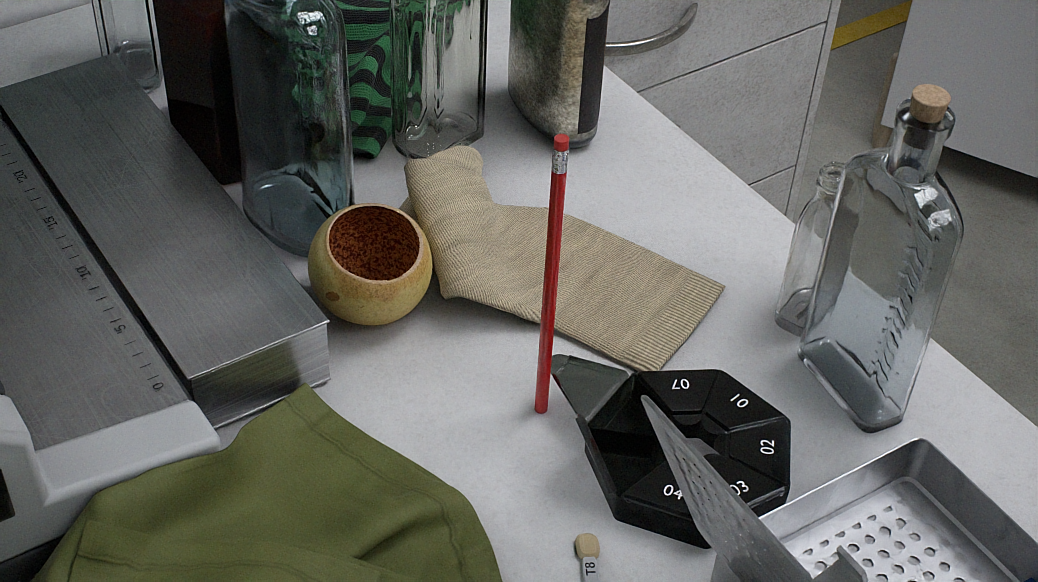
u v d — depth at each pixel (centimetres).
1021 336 215.4
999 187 241.0
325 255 82.6
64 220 85.0
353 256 88.3
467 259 85.0
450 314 87.4
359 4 111.3
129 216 85.5
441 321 86.9
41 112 92.5
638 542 75.6
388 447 79.5
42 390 75.3
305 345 79.9
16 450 65.4
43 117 92.1
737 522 59.8
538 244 91.1
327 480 77.5
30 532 69.1
